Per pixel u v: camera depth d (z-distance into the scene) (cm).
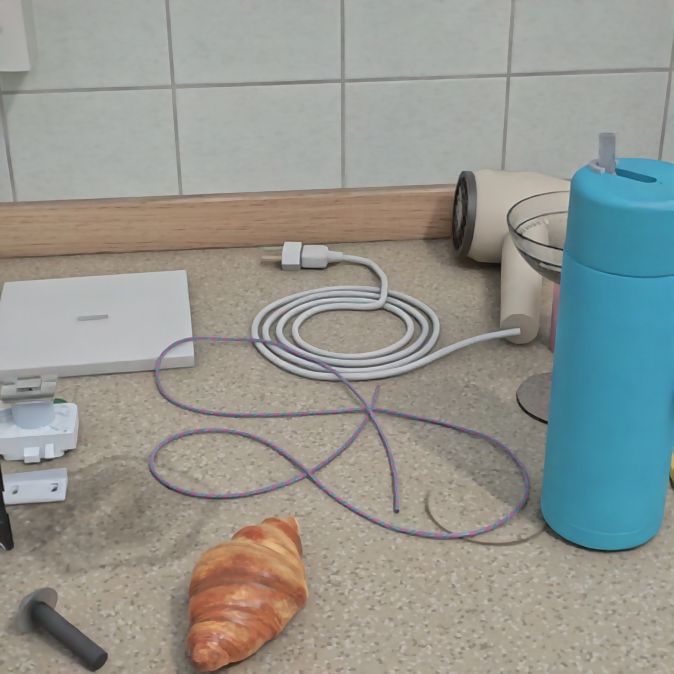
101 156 108.0
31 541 73.1
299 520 74.8
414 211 111.7
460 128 110.0
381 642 65.0
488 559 71.2
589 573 70.0
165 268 108.0
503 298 95.6
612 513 69.9
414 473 79.2
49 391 80.4
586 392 67.1
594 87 109.3
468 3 104.7
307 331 97.0
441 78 107.6
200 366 92.1
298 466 80.0
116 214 109.1
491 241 103.3
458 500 76.5
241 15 103.4
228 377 90.6
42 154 107.4
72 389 89.2
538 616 66.8
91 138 107.2
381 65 106.5
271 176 110.4
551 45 107.1
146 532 73.8
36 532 73.9
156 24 103.0
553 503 72.1
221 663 61.5
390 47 105.9
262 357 93.3
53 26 102.3
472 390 88.6
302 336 96.3
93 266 108.5
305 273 106.8
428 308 99.3
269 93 106.8
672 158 113.3
